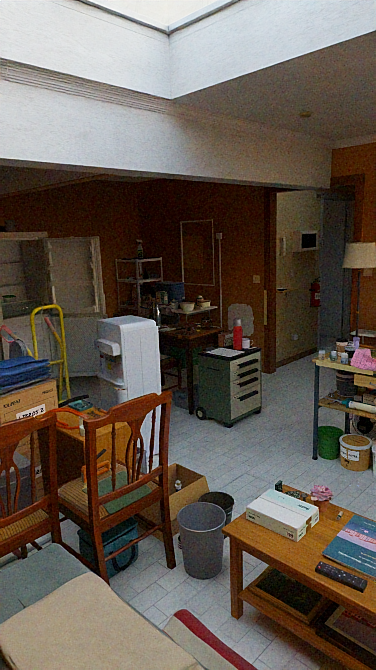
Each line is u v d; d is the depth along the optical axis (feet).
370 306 14.381
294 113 10.607
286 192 17.349
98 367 16.873
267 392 15.575
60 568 5.611
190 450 11.590
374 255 13.149
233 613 6.475
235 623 6.397
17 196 17.175
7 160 7.465
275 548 5.837
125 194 20.662
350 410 10.103
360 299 14.567
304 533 6.064
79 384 17.204
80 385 17.081
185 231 19.390
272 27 7.359
